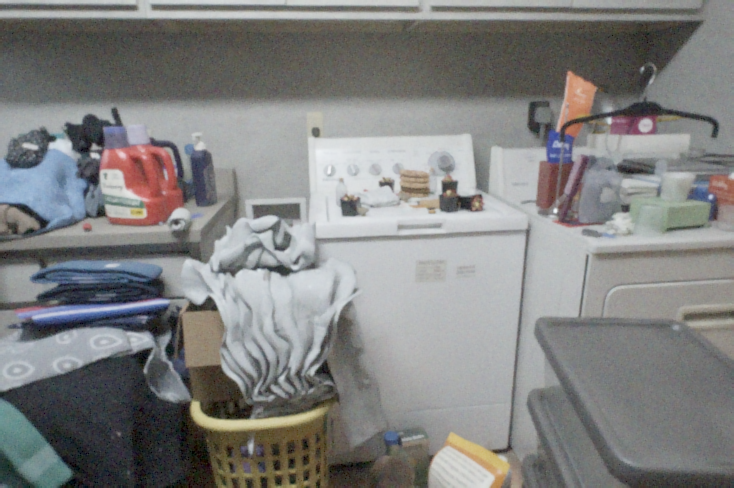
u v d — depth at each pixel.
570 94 1.430
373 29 1.855
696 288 1.191
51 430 0.955
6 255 1.363
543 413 0.921
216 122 1.898
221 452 1.134
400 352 1.520
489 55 1.941
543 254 1.378
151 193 1.387
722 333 1.242
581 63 1.993
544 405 0.960
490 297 1.498
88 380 1.026
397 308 1.472
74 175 1.532
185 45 1.804
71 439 0.958
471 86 1.970
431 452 1.652
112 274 1.228
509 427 1.702
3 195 1.356
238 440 1.113
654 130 1.340
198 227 1.377
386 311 1.471
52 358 1.039
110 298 1.224
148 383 1.128
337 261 1.256
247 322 1.055
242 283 1.078
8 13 1.447
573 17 1.638
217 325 1.098
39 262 1.369
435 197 1.709
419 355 1.531
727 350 1.260
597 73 2.013
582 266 1.173
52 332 1.147
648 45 1.990
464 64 1.940
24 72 1.770
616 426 0.640
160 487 1.046
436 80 1.947
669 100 1.886
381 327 1.486
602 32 1.960
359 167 1.870
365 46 1.877
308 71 1.881
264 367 1.048
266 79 1.872
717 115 1.663
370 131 1.977
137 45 1.786
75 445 0.962
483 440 1.662
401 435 1.515
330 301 1.063
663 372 0.766
